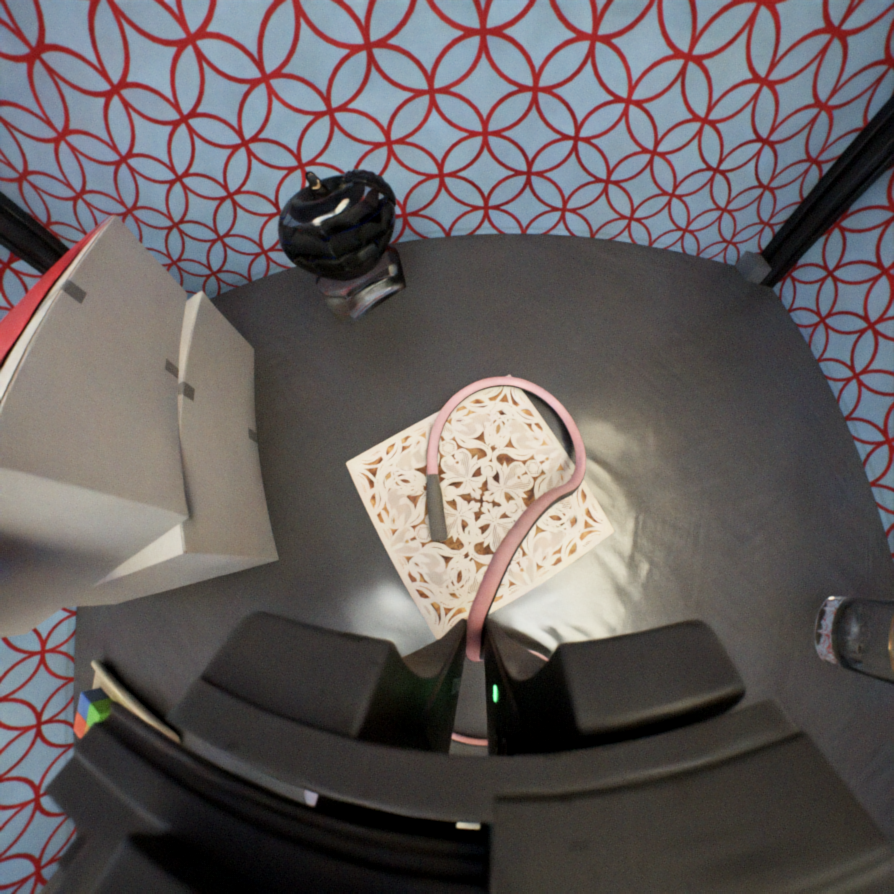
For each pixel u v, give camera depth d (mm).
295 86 131
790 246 210
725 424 219
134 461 99
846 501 168
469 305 281
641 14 80
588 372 247
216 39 82
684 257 303
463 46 118
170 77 92
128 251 120
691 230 268
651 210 257
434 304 285
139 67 77
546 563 199
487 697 86
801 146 121
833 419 202
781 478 192
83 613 194
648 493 208
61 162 103
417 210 288
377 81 141
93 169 123
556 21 95
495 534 208
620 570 191
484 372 254
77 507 67
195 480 150
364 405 253
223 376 217
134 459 99
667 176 207
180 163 159
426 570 203
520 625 186
